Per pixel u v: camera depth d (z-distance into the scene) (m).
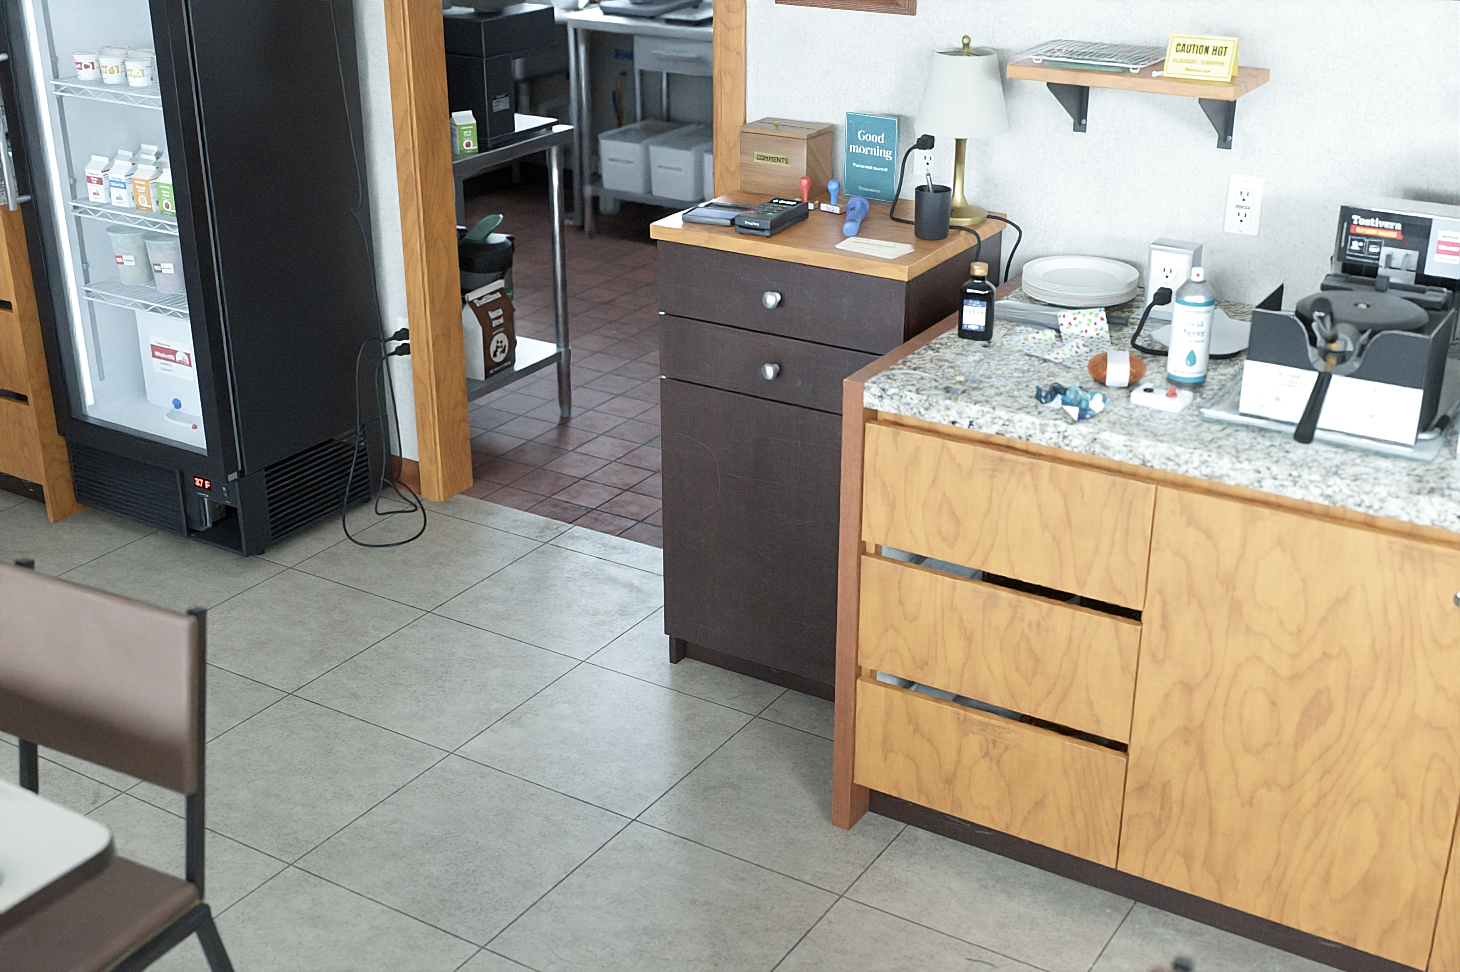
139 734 2.423
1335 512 2.684
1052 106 3.479
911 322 3.335
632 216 7.594
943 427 3.004
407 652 4.005
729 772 3.543
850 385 3.005
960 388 2.967
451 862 3.262
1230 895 2.961
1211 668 2.833
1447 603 2.589
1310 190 3.267
